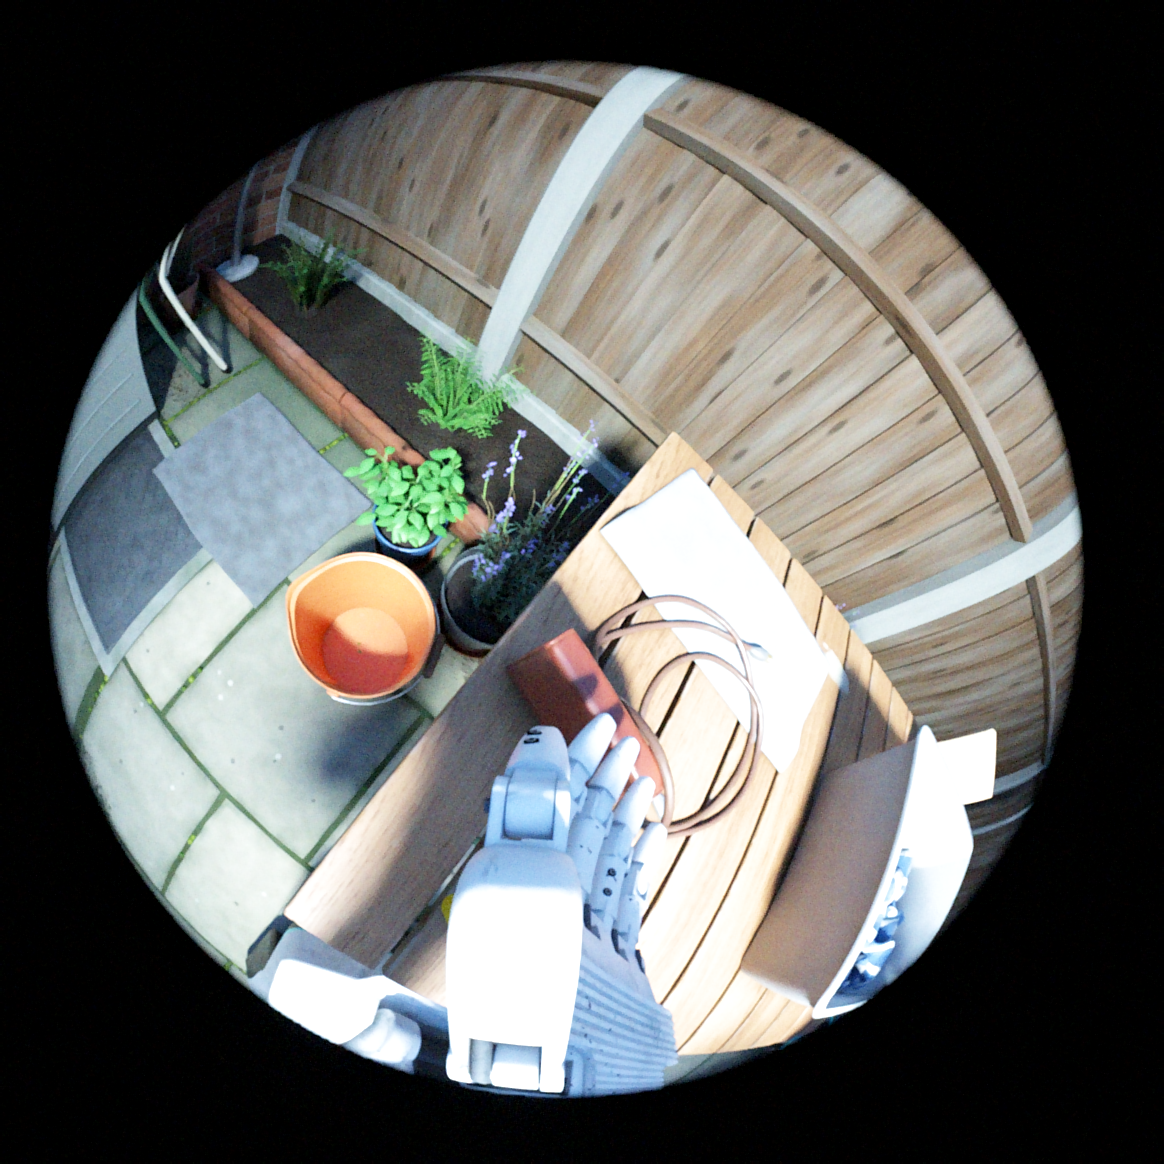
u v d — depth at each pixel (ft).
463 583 2.859
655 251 2.390
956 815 1.016
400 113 1.916
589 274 2.767
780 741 1.185
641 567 1.179
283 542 2.871
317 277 3.079
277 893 1.940
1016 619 2.309
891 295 1.639
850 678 1.529
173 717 2.055
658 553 1.214
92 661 1.735
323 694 2.671
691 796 1.012
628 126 1.587
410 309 3.762
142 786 1.691
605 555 1.174
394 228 3.089
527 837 0.221
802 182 1.472
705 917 0.885
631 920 0.414
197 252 2.522
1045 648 2.033
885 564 2.995
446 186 2.599
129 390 1.933
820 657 1.457
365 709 2.771
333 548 3.072
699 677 1.164
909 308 1.639
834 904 0.772
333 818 2.373
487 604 2.659
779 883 1.020
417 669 2.316
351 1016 1.005
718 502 1.489
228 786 2.099
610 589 1.139
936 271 1.326
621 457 3.914
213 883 1.702
